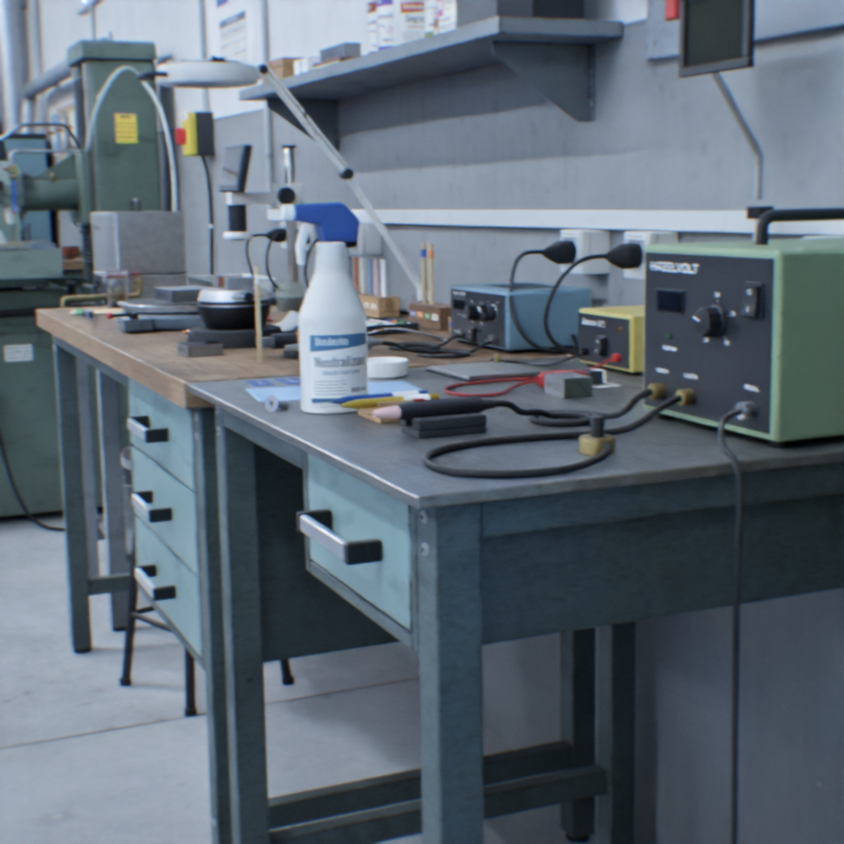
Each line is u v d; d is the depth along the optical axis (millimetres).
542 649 2568
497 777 2245
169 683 3141
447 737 1228
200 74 2483
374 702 3000
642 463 1274
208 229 4604
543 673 2572
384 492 1303
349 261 3073
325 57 3029
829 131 1724
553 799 2163
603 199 2238
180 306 2664
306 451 1420
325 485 1464
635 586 1341
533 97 2431
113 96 4783
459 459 1309
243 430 1752
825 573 1435
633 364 1881
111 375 2587
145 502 2313
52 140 7198
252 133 4043
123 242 3472
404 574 1272
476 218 2643
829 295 1323
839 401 1347
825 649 1810
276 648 2105
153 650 3375
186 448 2058
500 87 2546
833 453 1321
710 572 1375
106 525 3483
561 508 1242
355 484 1376
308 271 3665
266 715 2936
